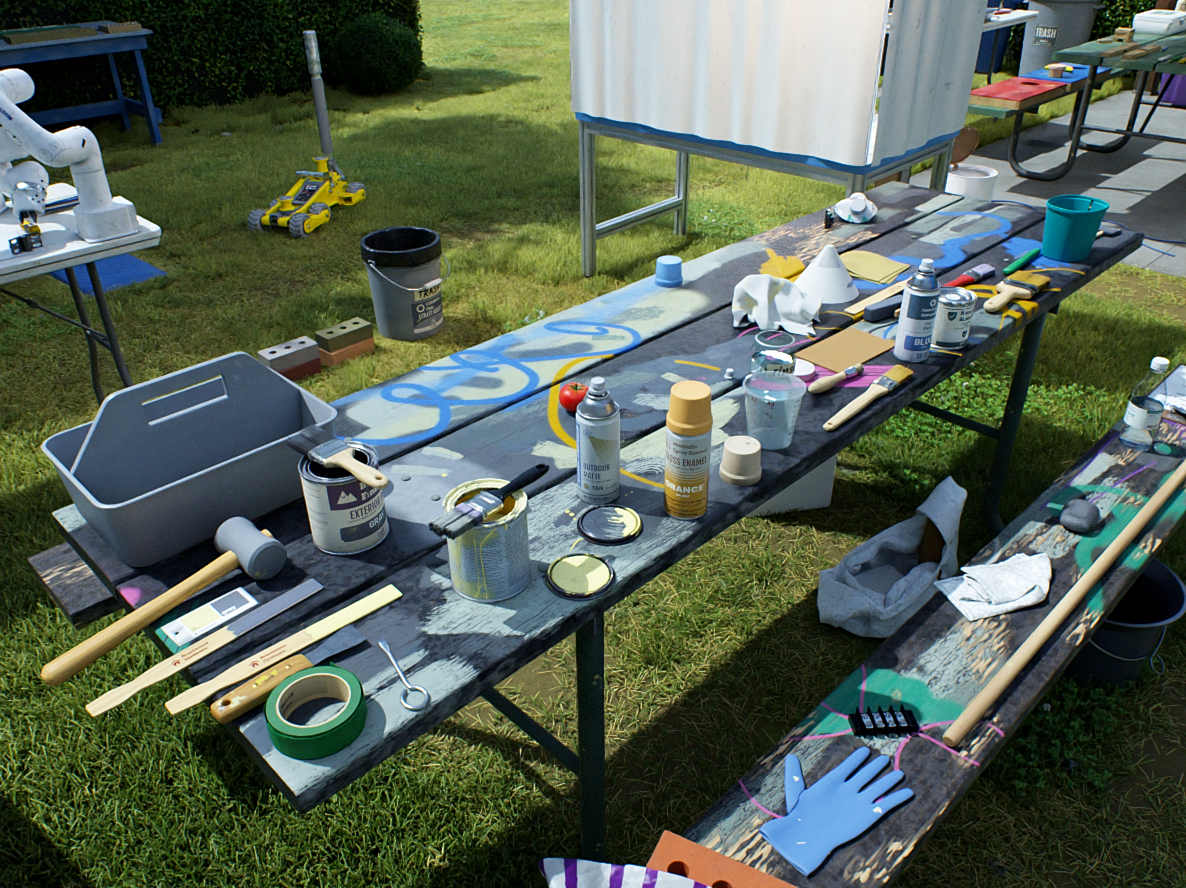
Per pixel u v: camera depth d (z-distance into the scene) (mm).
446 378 1785
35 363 3565
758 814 1314
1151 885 1694
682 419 1302
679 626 2260
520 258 4436
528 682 2148
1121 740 1959
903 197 2729
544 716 2051
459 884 1690
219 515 1351
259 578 1263
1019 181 5486
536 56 9343
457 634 1183
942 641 1603
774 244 2400
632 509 1410
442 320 3828
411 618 1210
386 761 1920
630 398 1708
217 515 1349
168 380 1342
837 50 3021
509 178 5580
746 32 3211
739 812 1317
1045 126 6637
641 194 5364
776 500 2666
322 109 4983
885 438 3015
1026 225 2502
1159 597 2112
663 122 3582
